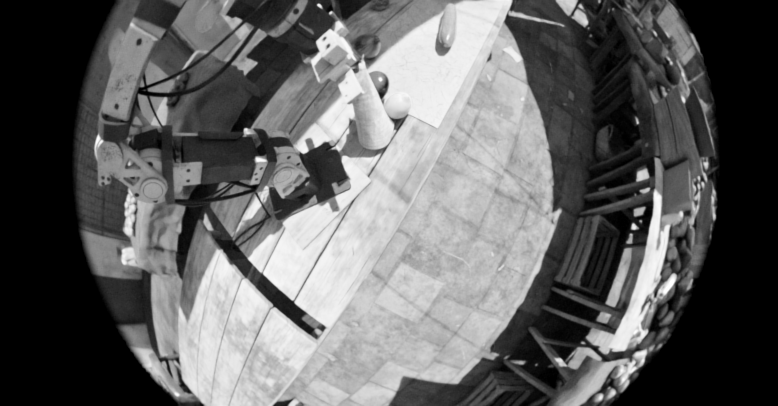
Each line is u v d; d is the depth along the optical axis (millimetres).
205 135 204
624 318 234
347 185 449
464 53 561
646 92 498
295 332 338
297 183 376
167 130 134
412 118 507
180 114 769
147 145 103
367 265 414
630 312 226
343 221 446
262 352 310
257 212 463
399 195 455
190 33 1159
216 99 992
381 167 476
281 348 320
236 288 372
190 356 238
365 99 354
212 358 267
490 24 607
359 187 456
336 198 452
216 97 984
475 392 679
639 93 568
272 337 330
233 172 228
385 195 457
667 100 309
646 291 220
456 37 585
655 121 430
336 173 459
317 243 433
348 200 449
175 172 145
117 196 693
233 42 1841
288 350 319
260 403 215
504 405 523
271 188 459
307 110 539
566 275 840
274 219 455
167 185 137
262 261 423
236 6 99
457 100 515
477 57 558
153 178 111
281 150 302
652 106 457
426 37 590
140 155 93
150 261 592
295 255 426
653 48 383
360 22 644
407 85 534
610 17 834
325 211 445
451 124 495
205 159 185
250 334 328
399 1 678
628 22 567
